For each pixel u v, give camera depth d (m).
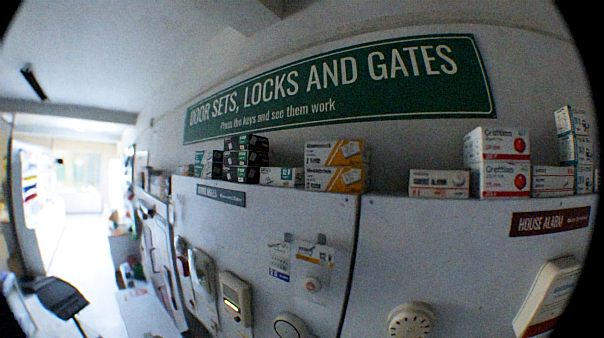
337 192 0.387
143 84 1.569
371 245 0.323
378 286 0.303
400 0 0.395
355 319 0.318
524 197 0.149
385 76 0.447
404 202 0.294
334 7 0.539
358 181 0.362
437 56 0.353
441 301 0.220
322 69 0.564
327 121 0.550
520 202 0.152
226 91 0.865
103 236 3.281
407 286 0.269
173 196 0.863
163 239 0.944
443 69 0.347
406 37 0.400
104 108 2.023
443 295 0.221
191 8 0.732
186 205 0.762
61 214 2.469
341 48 0.524
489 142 0.204
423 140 0.393
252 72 0.766
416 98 0.399
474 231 0.208
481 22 0.238
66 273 1.326
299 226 0.420
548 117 0.143
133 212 1.357
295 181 0.464
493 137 0.198
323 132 0.560
